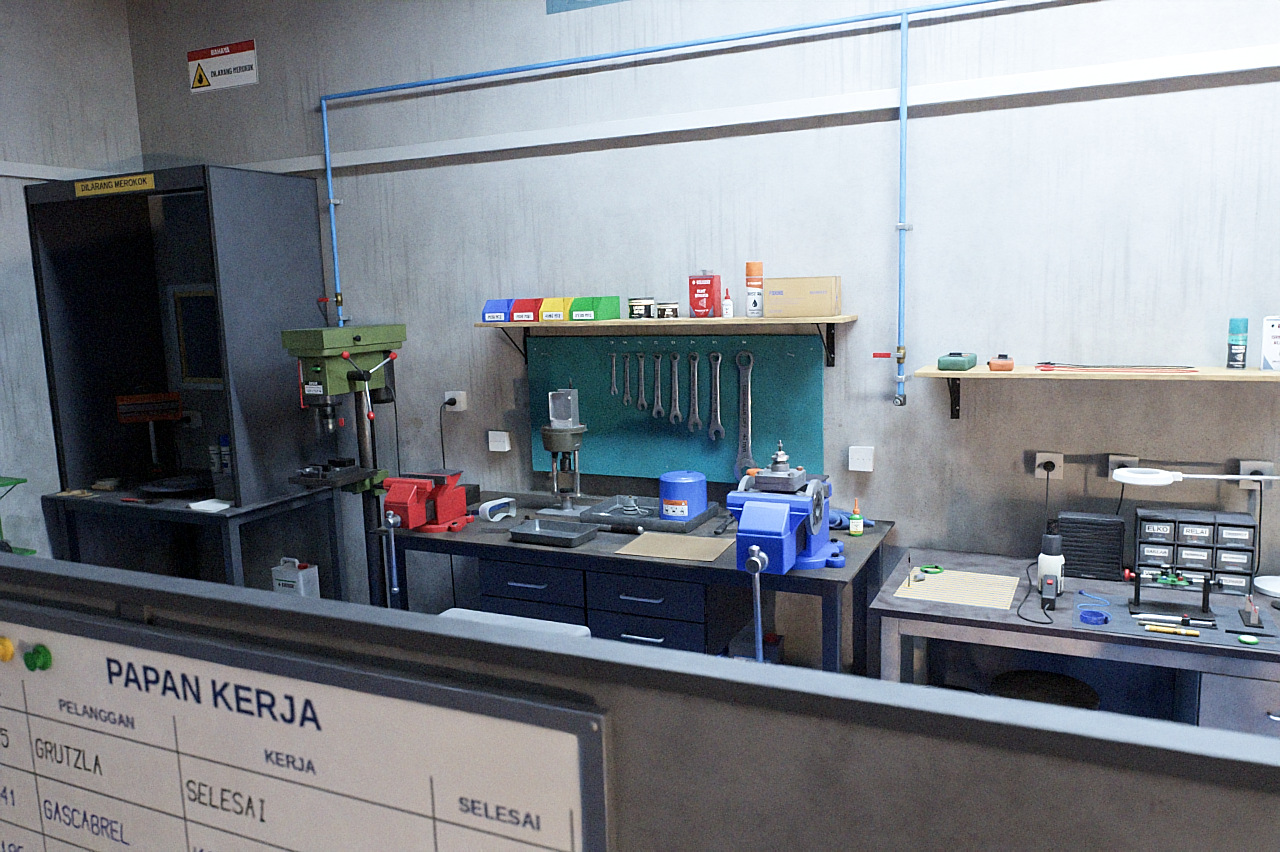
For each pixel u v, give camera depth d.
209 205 3.810
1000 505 3.284
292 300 4.236
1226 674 2.468
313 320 4.355
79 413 4.535
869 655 3.483
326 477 3.782
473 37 3.895
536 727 0.789
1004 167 3.120
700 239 3.606
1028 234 3.119
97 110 4.589
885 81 3.238
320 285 4.387
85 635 1.026
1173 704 3.144
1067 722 0.635
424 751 0.846
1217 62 2.798
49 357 4.386
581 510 3.715
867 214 3.329
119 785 1.046
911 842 0.687
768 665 0.745
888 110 3.248
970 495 3.322
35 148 4.327
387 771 0.869
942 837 0.677
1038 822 0.646
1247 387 2.921
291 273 4.225
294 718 0.911
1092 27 2.955
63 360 4.454
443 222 4.093
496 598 3.379
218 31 4.473
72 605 1.070
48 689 1.076
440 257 4.127
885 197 3.295
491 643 0.814
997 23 3.066
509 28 3.818
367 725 0.872
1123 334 3.044
